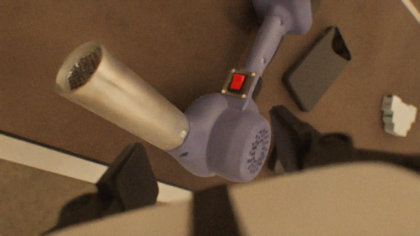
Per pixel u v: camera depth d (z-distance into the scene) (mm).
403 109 486
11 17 214
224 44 314
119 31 255
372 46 463
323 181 51
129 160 109
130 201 101
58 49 231
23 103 220
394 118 472
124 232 52
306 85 362
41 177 894
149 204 118
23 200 872
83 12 240
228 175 227
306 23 291
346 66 429
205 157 232
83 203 88
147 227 51
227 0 314
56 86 138
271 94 352
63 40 233
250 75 251
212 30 305
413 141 544
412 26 528
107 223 58
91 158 249
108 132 253
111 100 141
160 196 280
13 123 217
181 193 292
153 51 272
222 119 230
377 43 470
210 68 306
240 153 214
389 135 499
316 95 373
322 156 73
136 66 264
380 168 51
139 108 157
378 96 477
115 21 253
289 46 366
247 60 269
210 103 238
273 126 122
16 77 217
